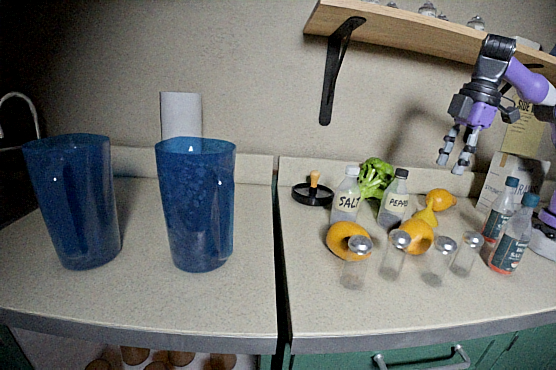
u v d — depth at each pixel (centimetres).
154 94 73.4
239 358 64.7
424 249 47.1
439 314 34.7
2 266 32.7
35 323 27.4
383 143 84.5
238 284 38.1
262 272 41.4
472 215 72.9
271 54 72.2
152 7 64.6
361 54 73.8
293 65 73.7
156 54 69.4
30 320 27.2
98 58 67.9
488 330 34.3
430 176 85.4
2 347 32.1
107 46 67.0
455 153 87.8
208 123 78.0
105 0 62.4
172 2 64.7
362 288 39.6
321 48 72.5
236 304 34.2
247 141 80.9
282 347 40.5
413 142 85.1
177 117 55.0
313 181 71.8
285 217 61.5
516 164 64.1
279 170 80.5
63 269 35.2
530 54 51.3
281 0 66.9
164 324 29.4
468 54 64.5
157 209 58.6
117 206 57.6
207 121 77.7
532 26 72.4
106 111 73.7
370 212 68.8
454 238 57.9
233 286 37.6
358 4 46.3
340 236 44.2
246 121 78.7
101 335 28.5
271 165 79.7
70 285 32.5
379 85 77.5
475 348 40.7
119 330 28.3
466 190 88.7
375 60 74.7
